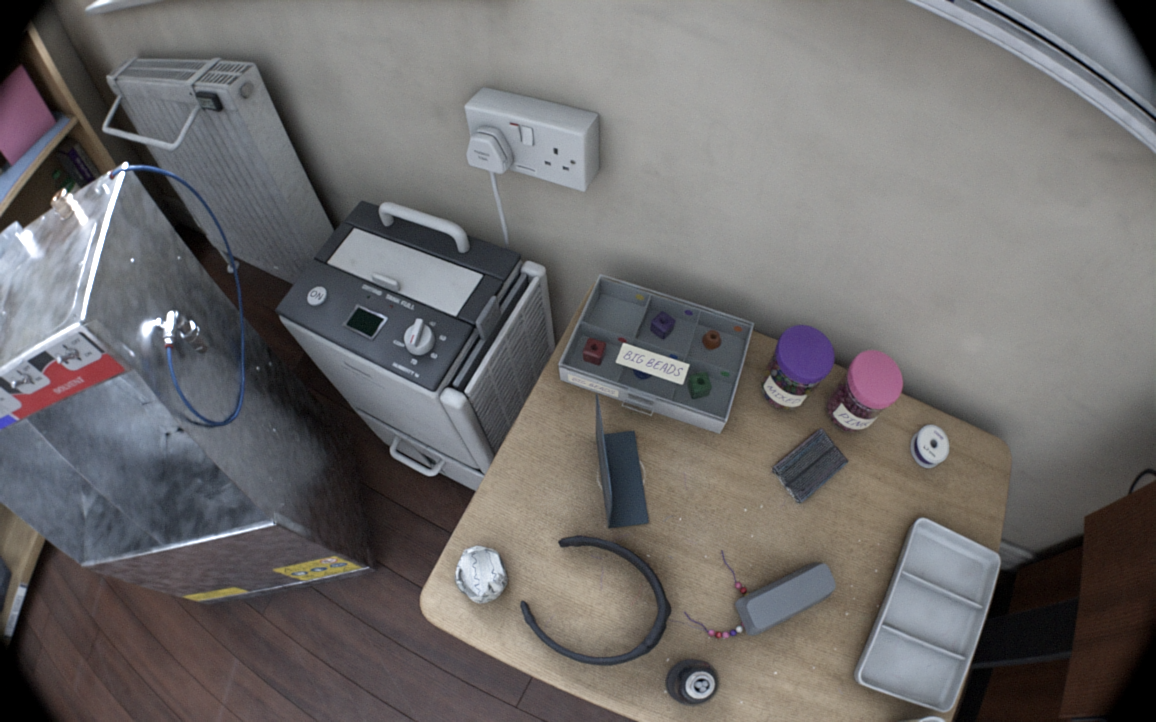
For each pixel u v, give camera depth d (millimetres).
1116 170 302
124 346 438
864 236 544
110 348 413
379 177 866
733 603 567
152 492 686
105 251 423
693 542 602
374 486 1150
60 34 823
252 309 1379
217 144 797
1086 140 305
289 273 1159
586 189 691
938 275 528
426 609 572
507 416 872
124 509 598
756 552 593
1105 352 449
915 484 617
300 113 798
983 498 599
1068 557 742
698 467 643
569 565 595
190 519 697
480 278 753
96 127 1103
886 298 598
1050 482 686
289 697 922
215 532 687
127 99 798
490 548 605
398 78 649
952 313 557
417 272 762
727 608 565
